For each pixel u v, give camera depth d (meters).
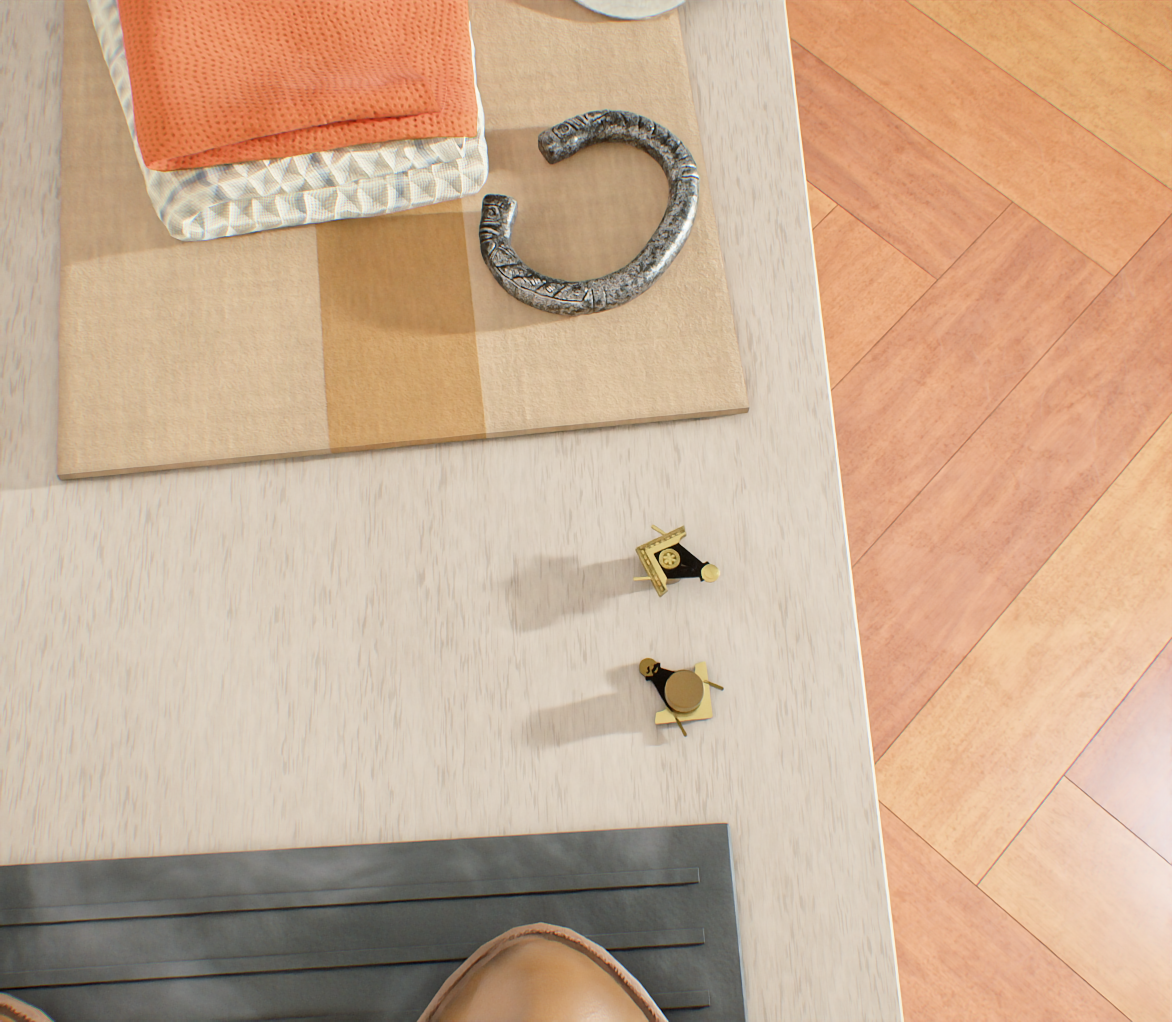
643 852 0.399
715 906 0.395
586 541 0.437
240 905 0.388
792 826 0.408
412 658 0.421
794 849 0.405
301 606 0.425
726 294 0.466
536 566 0.433
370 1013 0.379
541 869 0.396
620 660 0.424
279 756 0.408
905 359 1.468
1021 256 1.521
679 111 0.492
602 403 0.449
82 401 0.441
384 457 0.444
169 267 0.460
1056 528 1.406
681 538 0.432
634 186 0.480
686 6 0.516
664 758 0.413
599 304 0.454
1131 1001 1.243
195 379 0.446
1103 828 1.298
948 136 1.575
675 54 0.501
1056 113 1.594
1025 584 1.382
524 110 0.490
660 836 0.401
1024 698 1.340
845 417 1.440
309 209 0.459
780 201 0.486
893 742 1.318
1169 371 1.478
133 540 0.430
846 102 1.585
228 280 0.459
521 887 0.393
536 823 0.405
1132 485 1.427
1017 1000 1.238
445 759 0.410
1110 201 1.553
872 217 1.531
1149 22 1.648
